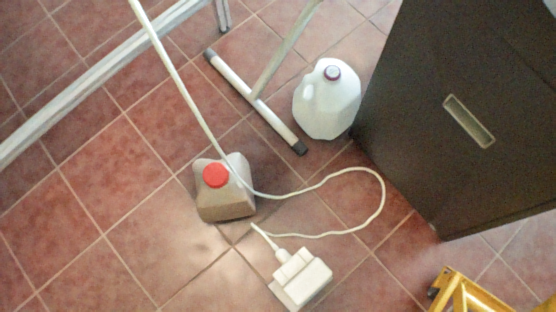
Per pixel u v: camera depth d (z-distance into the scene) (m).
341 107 0.967
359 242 1.064
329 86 0.950
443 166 0.814
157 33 1.020
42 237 1.066
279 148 1.144
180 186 1.112
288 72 1.216
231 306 1.015
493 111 0.582
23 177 1.120
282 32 1.260
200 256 1.054
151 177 1.119
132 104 1.188
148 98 1.193
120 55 0.991
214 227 1.077
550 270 1.031
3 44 1.265
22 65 1.237
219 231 1.076
